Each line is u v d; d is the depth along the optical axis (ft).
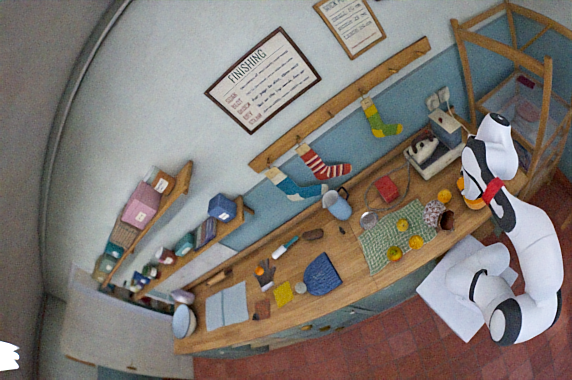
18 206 1.899
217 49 2.367
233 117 3.066
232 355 6.355
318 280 3.853
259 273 4.764
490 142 1.242
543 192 3.191
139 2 1.594
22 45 0.511
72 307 5.496
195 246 4.224
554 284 0.492
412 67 2.864
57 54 1.188
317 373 5.386
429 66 2.848
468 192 1.743
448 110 3.458
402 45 2.584
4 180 1.208
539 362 1.415
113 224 4.085
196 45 2.261
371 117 3.240
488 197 1.139
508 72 2.794
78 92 2.101
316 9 2.128
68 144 2.576
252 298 4.717
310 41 2.489
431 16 2.172
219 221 4.212
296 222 4.979
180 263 4.489
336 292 3.597
